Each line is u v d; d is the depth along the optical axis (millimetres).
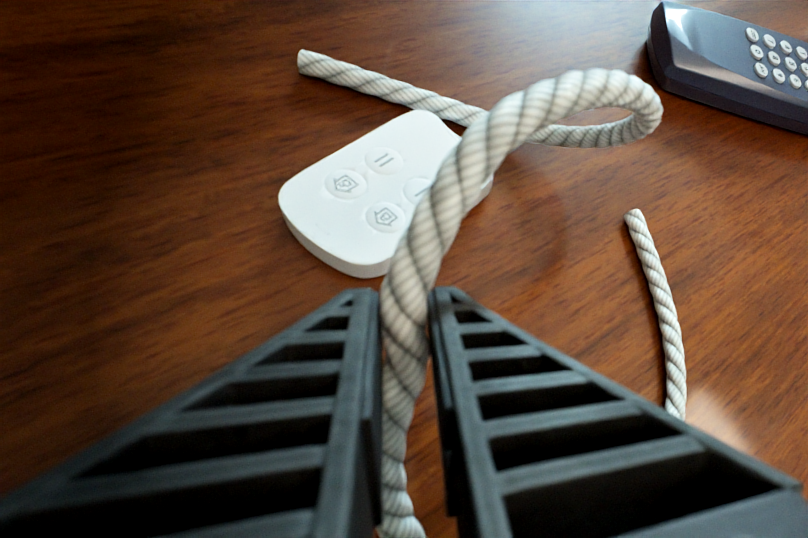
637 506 59
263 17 156
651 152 214
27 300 111
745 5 288
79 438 108
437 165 154
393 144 150
